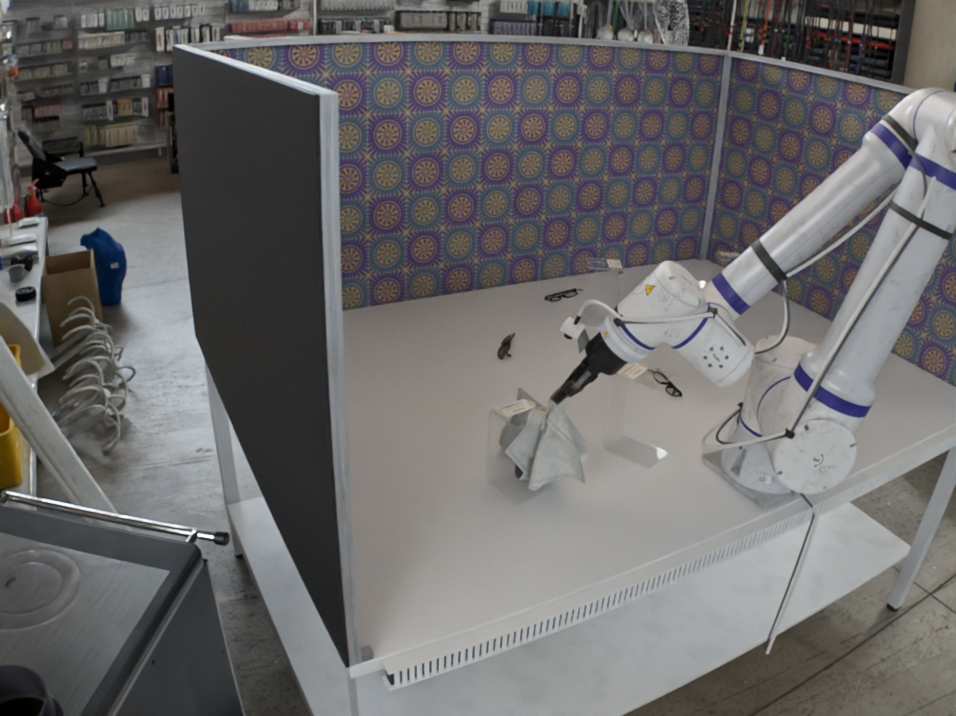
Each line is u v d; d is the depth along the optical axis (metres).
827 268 2.380
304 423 1.005
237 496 2.344
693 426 1.771
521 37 2.165
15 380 1.937
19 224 4.760
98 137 8.013
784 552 2.202
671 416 1.810
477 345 2.125
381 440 1.675
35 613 1.064
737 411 1.571
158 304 4.355
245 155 1.074
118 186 7.018
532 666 1.807
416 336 2.164
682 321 1.238
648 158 2.596
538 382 1.943
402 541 1.373
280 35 8.392
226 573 2.379
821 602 1.996
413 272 2.366
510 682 1.759
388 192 2.213
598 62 2.342
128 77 7.731
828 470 1.266
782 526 1.465
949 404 1.902
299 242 0.867
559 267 2.618
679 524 1.437
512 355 2.077
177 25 7.903
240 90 1.047
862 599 2.314
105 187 6.996
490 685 1.749
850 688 1.971
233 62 1.159
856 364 1.200
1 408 2.388
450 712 1.670
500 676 1.776
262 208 1.020
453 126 2.216
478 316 2.306
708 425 1.777
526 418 1.547
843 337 1.154
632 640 1.888
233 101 1.105
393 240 2.288
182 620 1.176
